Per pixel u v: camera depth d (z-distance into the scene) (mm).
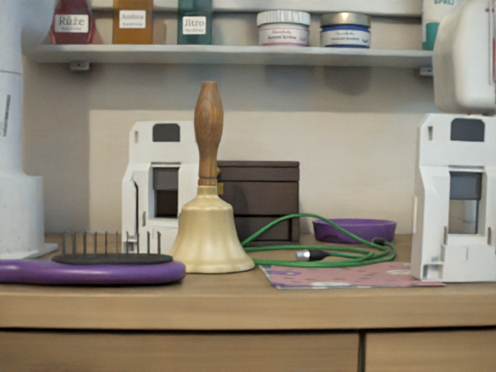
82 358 564
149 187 774
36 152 1010
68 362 563
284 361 572
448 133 620
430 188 605
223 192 857
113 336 564
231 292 567
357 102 1031
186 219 677
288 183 859
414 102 1036
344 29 933
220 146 1023
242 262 671
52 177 1012
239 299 558
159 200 856
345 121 1031
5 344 560
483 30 727
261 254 794
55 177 1012
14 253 720
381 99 1033
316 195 1032
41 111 1008
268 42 937
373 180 1036
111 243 880
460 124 622
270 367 572
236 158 1025
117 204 1018
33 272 574
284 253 804
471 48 727
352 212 1036
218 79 1020
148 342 566
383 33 1031
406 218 1040
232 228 683
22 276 580
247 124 1024
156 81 1016
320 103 1029
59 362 563
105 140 1014
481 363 581
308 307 561
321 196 1033
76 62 979
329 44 943
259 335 571
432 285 592
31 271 575
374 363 576
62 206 1014
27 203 731
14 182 718
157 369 567
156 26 1013
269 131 1026
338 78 1029
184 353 568
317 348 573
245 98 1023
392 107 1034
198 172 690
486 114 782
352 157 1033
